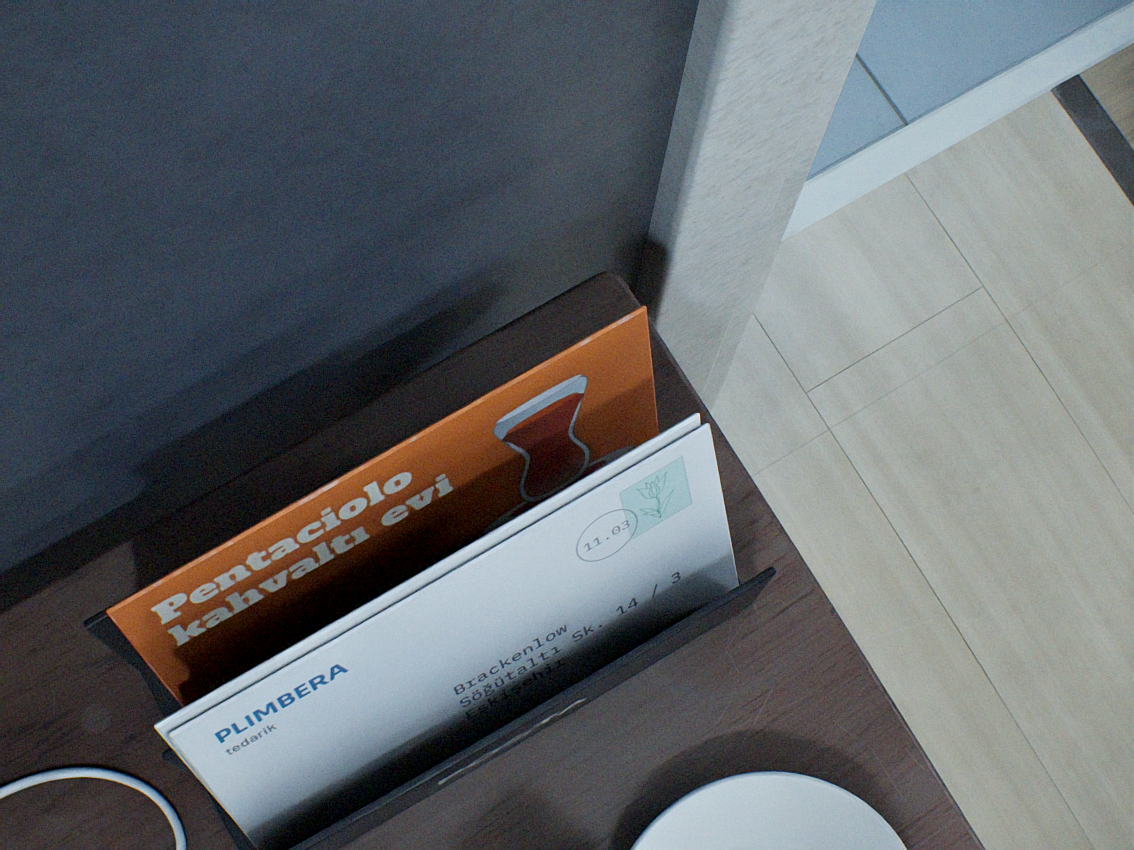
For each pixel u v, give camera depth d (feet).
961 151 5.142
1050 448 4.880
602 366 1.864
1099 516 4.825
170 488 2.253
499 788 2.000
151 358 1.851
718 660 2.050
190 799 1.986
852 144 5.138
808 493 4.826
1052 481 4.852
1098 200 5.111
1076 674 4.692
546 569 1.827
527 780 2.004
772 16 1.813
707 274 2.561
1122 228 5.087
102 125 1.380
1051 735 4.641
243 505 2.090
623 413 1.967
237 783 1.806
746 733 2.026
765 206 2.418
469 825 1.987
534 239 2.191
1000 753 4.625
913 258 5.037
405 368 2.358
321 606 1.935
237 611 1.847
